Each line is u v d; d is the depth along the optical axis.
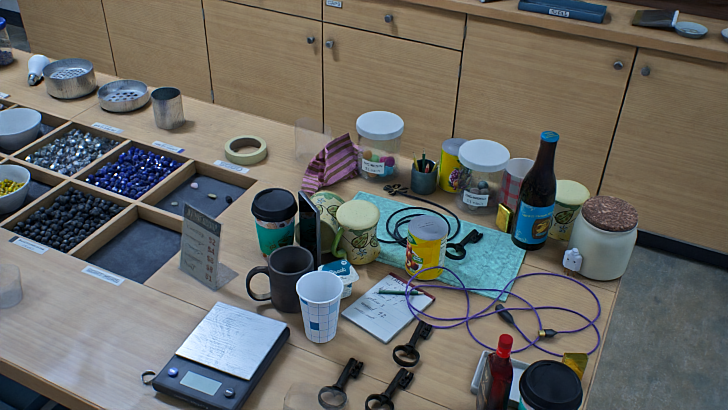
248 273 1.236
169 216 1.489
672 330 2.484
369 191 1.579
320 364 1.166
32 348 1.180
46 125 1.858
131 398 1.101
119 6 3.400
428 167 1.525
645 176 2.638
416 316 1.249
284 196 1.330
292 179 1.611
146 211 1.517
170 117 1.762
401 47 2.816
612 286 1.340
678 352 2.400
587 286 1.338
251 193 1.561
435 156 3.026
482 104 2.788
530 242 1.398
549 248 1.429
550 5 2.566
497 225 1.482
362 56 2.923
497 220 1.477
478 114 2.820
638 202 2.708
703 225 2.637
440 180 1.588
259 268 1.227
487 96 2.759
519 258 1.394
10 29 4.534
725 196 2.539
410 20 2.737
